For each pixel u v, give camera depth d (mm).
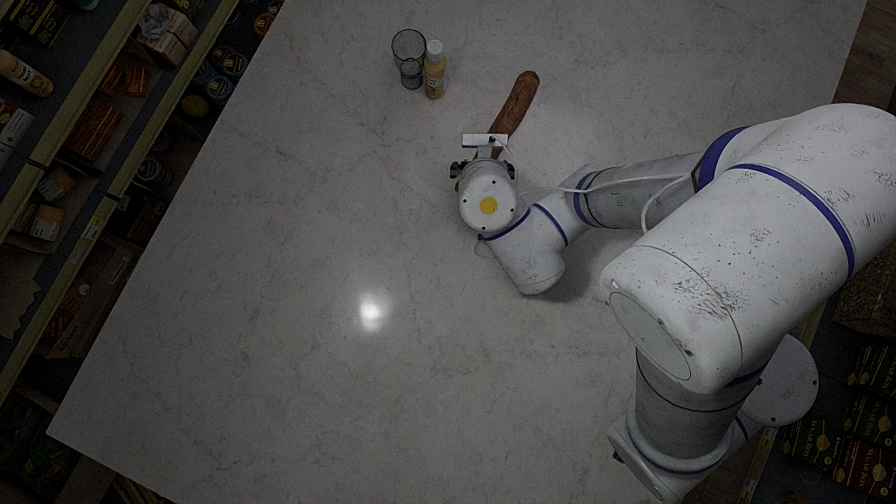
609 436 986
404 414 1219
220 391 1224
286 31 1359
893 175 429
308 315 1252
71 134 1545
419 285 1264
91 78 1333
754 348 425
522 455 1208
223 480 1195
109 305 1844
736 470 1947
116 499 1913
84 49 1324
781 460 1819
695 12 1375
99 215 1576
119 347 1237
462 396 1226
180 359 1234
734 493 1934
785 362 917
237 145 1312
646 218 754
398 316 1253
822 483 1808
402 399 1224
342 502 1190
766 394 909
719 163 563
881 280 1731
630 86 1342
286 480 1196
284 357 1237
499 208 940
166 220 1283
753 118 1332
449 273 1269
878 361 1747
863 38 2210
